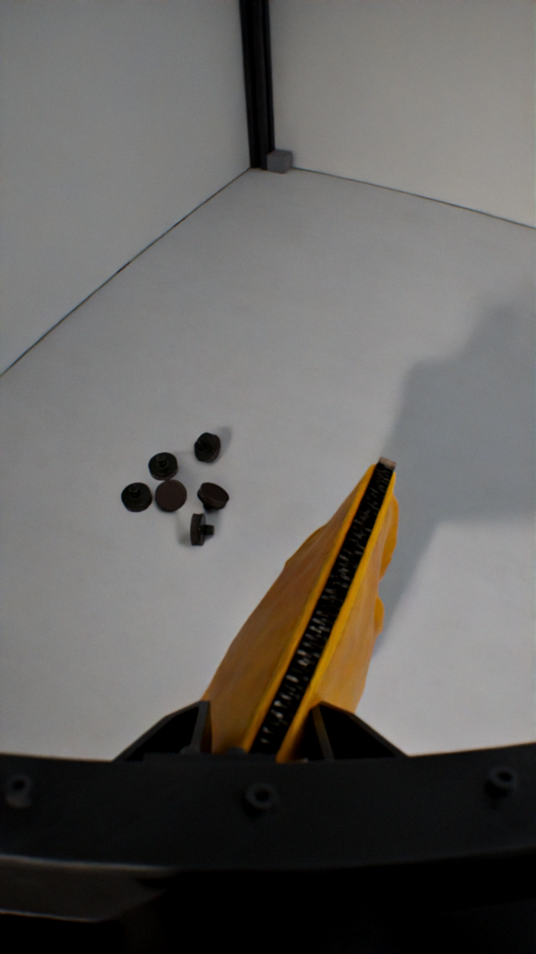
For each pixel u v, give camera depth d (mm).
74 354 614
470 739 360
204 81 694
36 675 400
